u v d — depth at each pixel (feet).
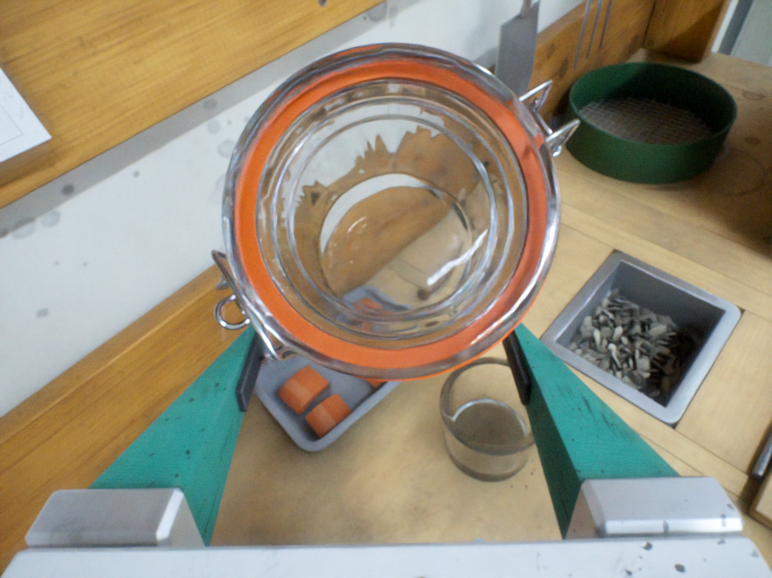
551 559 0.261
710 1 2.161
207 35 0.853
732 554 0.259
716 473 1.187
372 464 1.280
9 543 1.072
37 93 0.712
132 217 1.001
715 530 0.300
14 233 0.852
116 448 1.171
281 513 1.223
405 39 1.329
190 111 0.981
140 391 1.139
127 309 1.099
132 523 0.311
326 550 0.269
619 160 1.823
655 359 1.566
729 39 6.999
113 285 1.044
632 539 0.271
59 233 0.909
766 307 1.465
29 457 1.003
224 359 0.484
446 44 1.466
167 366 1.164
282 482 1.272
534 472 1.229
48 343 0.998
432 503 1.205
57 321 0.990
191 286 1.153
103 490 0.333
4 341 0.930
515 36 1.449
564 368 0.455
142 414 1.180
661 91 2.126
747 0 6.588
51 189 0.862
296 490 1.256
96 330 1.066
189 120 0.989
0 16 0.640
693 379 1.339
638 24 2.303
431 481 1.239
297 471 1.286
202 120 1.010
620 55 2.326
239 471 1.301
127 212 0.987
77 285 0.984
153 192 1.008
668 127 2.034
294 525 1.203
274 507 1.234
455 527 1.166
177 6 0.794
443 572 0.257
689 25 2.272
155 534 0.306
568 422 0.392
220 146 1.071
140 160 0.955
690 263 1.596
